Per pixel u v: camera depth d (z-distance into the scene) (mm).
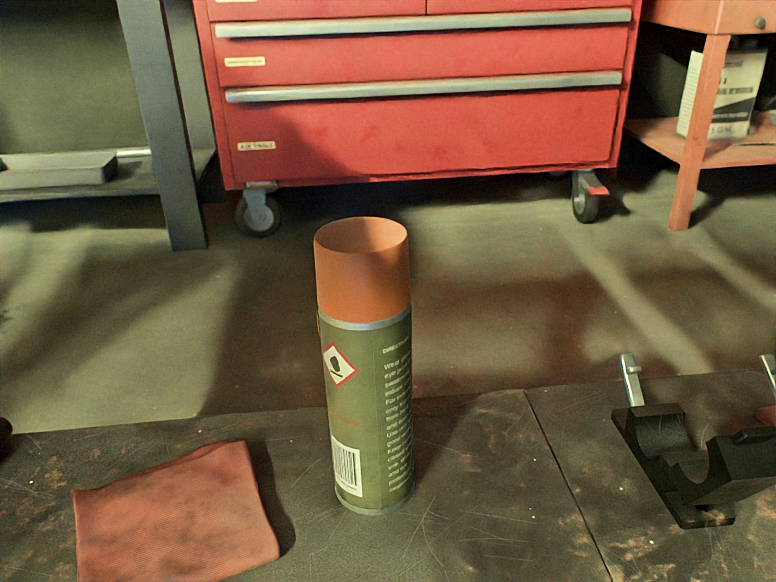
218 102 1494
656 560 454
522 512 495
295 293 1434
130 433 589
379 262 394
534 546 467
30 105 1887
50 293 1464
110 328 1318
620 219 1772
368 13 1419
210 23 1414
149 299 1426
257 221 1688
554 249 1607
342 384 440
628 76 1569
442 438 572
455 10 1436
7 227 1833
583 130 1604
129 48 1411
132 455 563
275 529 472
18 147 1941
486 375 1139
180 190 1577
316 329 1294
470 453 554
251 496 505
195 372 1170
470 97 1533
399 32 1445
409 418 476
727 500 466
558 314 1322
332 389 451
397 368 438
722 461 416
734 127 1770
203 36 1422
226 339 1269
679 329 1259
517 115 1567
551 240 1657
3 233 1793
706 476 462
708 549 462
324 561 460
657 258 1546
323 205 1932
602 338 1237
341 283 400
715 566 449
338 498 512
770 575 442
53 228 1818
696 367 1145
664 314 1312
